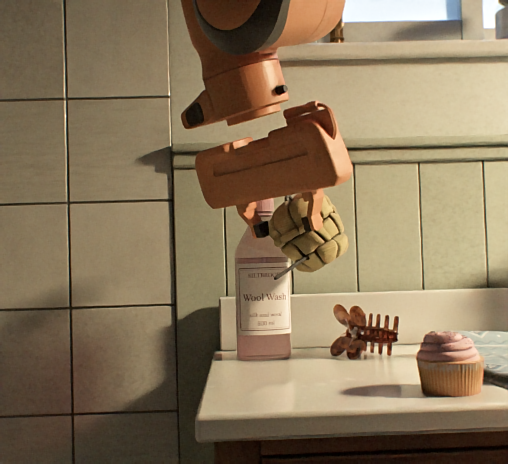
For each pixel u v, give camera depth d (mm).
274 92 675
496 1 1111
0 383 897
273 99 674
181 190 910
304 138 656
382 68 938
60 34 916
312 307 881
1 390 896
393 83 938
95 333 902
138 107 916
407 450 554
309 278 911
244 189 731
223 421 525
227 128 928
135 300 906
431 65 940
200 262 907
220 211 910
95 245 907
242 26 545
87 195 909
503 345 757
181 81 929
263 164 705
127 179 912
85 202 911
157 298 907
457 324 886
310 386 626
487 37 1093
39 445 895
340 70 936
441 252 917
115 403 900
